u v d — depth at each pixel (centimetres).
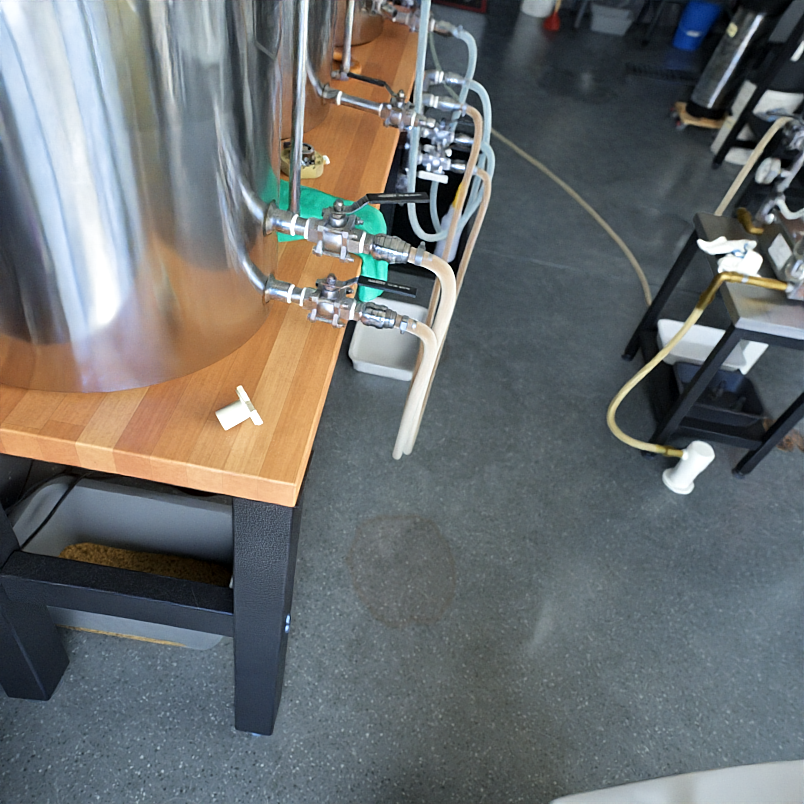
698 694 156.7
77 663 139.9
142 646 143.8
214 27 56.4
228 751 132.6
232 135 64.2
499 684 150.0
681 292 280.0
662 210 331.1
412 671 148.8
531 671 153.3
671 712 152.6
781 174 179.7
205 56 57.1
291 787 130.1
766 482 208.6
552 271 276.6
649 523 189.5
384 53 170.2
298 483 73.2
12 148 54.8
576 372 232.2
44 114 53.4
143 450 71.7
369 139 134.7
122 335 70.7
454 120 178.8
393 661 149.6
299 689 142.4
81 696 135.8
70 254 62.3
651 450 193.4
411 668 149.2
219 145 63.4
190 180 63.0
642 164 366.7
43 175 56.7
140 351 73.1
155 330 72.1
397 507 179.1
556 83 436.4
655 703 153.3
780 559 188.3
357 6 162.5
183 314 72.9
